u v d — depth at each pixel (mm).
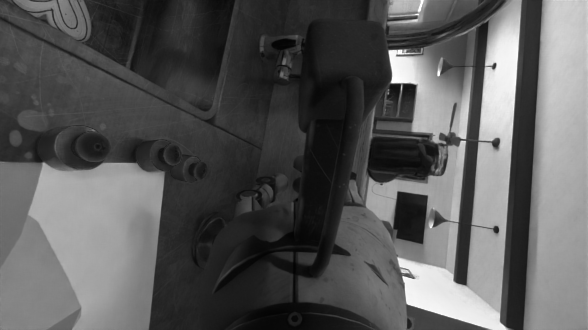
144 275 256
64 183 177
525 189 2442
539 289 2151
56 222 176
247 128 432
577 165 1932
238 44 372
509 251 2423
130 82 219
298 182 184
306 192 66
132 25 403
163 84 373
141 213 242
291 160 474
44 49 160
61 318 187
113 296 225
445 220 3117
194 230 330
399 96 4986
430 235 4601
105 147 172
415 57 5227
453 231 4309
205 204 345
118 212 219
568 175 2005
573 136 2008
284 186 186
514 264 2376
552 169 2188
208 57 351
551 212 2133
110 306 224
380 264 79
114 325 230
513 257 2387
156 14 406
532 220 2356
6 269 154
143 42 405
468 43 4843
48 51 163
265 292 61
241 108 404
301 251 69
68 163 162
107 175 206
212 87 340
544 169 2287
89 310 206
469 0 4383
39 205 165
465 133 4364
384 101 5079
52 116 169
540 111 2452
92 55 188
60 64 169
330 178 64
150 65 390
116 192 215
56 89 169
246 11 381
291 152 477
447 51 5032
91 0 343
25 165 156
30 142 160
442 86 4955
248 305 62
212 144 343
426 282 3365
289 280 62
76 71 179
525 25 2678
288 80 420
